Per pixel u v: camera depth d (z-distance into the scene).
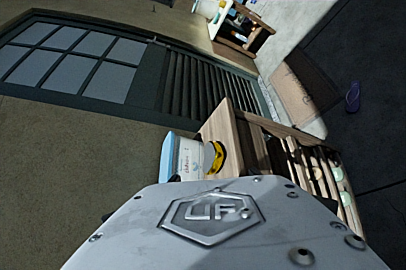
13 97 0.387
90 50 0.743
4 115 0.348
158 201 0.068
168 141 0.410
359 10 0.515
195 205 0.062
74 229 0.329
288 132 0.441
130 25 0.939
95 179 0.422
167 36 1.049
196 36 1.252
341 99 0.656
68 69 0.621
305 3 0.880
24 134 0.365
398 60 0.377
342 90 0.654
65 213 0.337
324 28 0.749
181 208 0.060
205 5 1.201
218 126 0.365
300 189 0.062
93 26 0.843
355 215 0.456
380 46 0.446
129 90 0.705
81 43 0.740
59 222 0.317
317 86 0.802
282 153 0.458
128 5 1.114
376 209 0.421
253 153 0.326
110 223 0.051
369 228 0.425
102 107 0.600
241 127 0.352
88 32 0.800
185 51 1.114
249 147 0.330
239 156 0.281
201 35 1.314
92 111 0.553
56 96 0.522
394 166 0.389
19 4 0.593
